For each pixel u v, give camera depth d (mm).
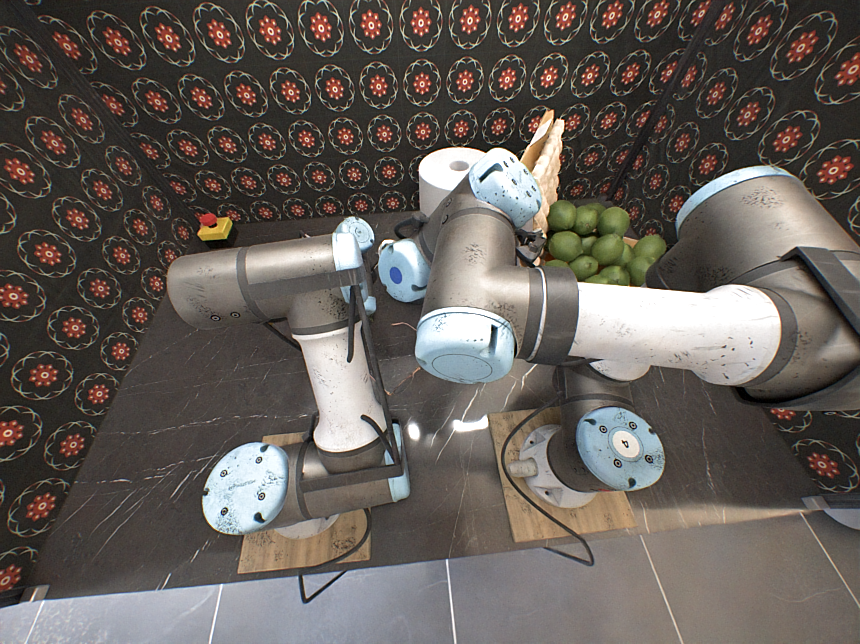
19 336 443
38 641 903
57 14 479
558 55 598
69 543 450
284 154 713
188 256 262
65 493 483
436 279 186
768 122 494
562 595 952
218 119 636
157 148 672
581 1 532
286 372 605
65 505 478
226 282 250
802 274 161
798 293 156
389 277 294
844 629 886
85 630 918
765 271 175
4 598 388
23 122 467
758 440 516
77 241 536
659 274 259
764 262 177
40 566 434
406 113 663
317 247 261
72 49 518
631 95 673
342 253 260
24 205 461
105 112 588
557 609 933
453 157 673
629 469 304
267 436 525
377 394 576
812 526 1034
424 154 746
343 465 304
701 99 602
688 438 521
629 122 724
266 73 578
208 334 659
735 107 541
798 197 187
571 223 610
